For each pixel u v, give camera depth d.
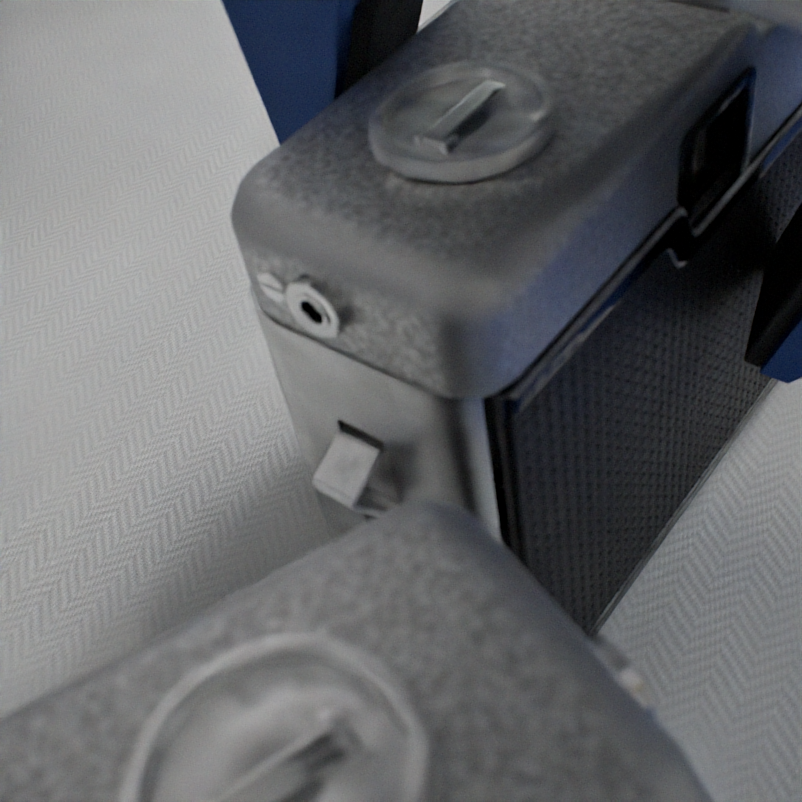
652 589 0.129
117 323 0.178
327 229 0.080
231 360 0.168
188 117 0.218
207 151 0.208
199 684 0.053
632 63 0.089
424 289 0.075
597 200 0.081
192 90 0.225
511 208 0.078
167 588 0.140
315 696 0.053
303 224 0.082
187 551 0.143
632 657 0.123
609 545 0.113
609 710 0.051
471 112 0.085
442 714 0.052
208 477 0.152
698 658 0.121
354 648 0.053
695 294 0.105
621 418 0.101
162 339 0.174
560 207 0.079
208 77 0.228
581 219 0.080
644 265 0.091
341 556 0.059
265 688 0.053
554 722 0.051
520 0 0.100
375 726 0.051
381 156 0.084
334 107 0.092
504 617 0.055
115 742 0.054
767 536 0.131
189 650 0.057
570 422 0.092
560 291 0.081
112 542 0.147
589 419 0.095
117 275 0.187
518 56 0.093
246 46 0.100
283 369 0.096
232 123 0.213
